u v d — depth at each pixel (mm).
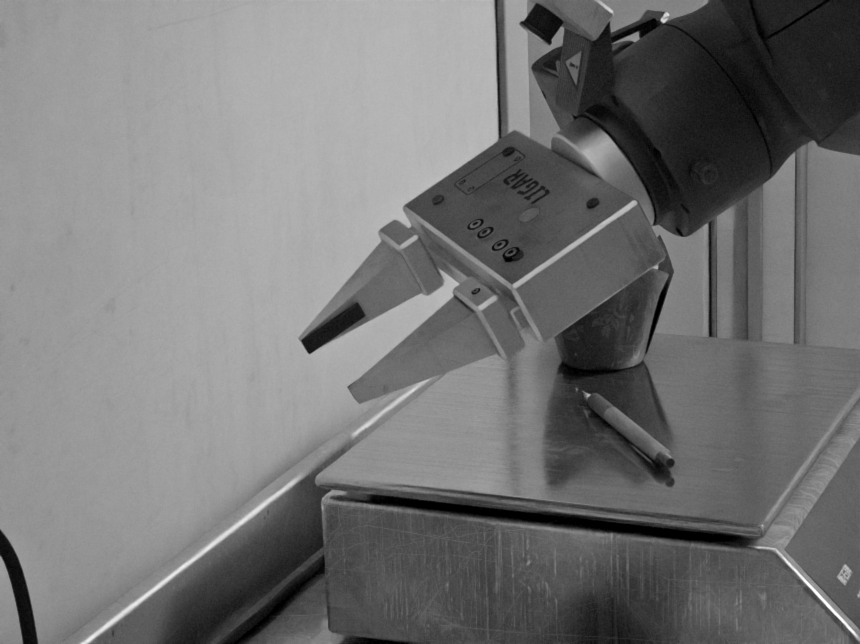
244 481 1405
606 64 982
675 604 1224
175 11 1278
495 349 957
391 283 1025
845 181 2737
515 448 1317
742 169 992
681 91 979
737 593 1208
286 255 1436
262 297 1409
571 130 1000
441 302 1689
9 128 1129
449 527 1267
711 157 981
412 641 1299
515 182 1015
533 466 1286
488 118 1751
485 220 999
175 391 1312
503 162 1037
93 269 1216
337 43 1483
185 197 1306
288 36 1415
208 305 1342
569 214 968
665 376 1438
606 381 1433
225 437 1376
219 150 1340
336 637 1331
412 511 1275
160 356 1292
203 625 1321
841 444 1348
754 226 2755
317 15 1452
